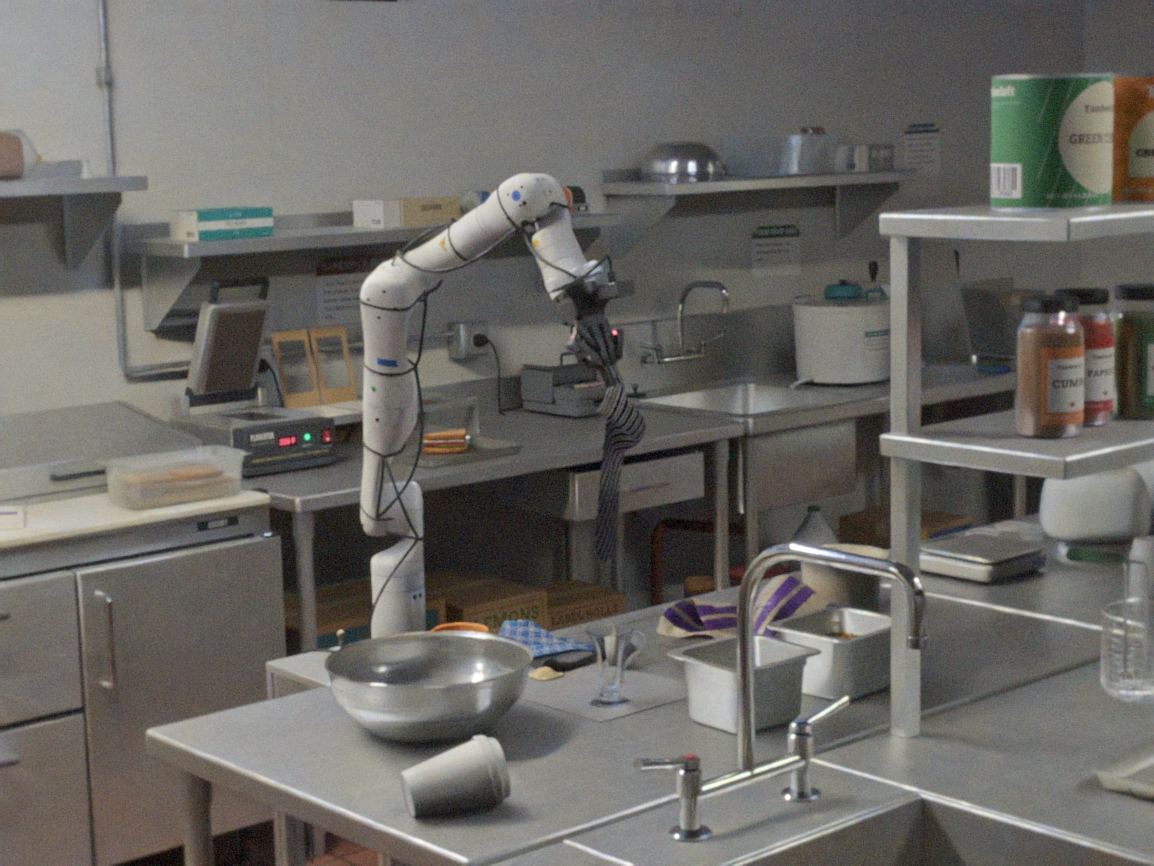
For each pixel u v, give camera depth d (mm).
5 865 4365
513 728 2937
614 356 3225
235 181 5486
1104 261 8030
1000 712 2956
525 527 6300
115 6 5198
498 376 5933
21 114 5058
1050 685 3087
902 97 7286
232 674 4701
